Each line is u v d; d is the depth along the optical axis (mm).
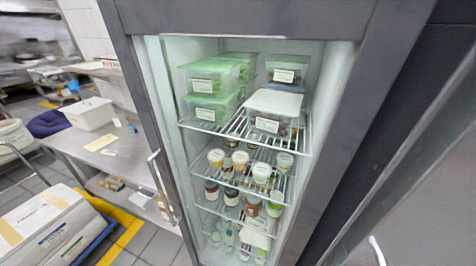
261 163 735
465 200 216
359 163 395
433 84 230
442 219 241
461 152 191
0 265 885
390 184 281
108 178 1776
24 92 4676
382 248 315
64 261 1166
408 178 246
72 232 1177
